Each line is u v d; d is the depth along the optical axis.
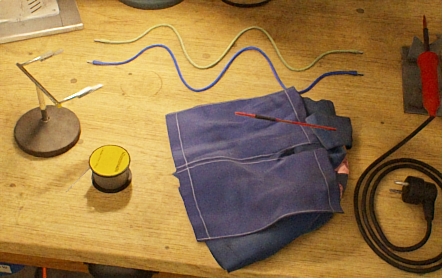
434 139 1.060
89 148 1.022
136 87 1.104
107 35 1.179
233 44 1.177
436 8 1.260
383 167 1.017
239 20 1.217
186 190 0.972
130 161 0.966
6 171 0.989
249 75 1.132
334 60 1.162
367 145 1.047
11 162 1.000
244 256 0.901
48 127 1.013
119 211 0.954
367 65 1.158
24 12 1.165
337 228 0.951
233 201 0.957
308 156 0.990
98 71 1.123
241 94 1.104
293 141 1.024
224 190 0.966
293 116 1.055
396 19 1.236
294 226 0.921
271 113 1.068
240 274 0.911
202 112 1.072
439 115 1.088
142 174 0.996
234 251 0.905
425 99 1.049
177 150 1.022
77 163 1.004
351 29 1.214
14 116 1.055
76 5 1.206
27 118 1.032
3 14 1.159
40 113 1.036
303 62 1.156
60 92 1.091
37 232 0.928
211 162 0.988
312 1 1.258
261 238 0.916
